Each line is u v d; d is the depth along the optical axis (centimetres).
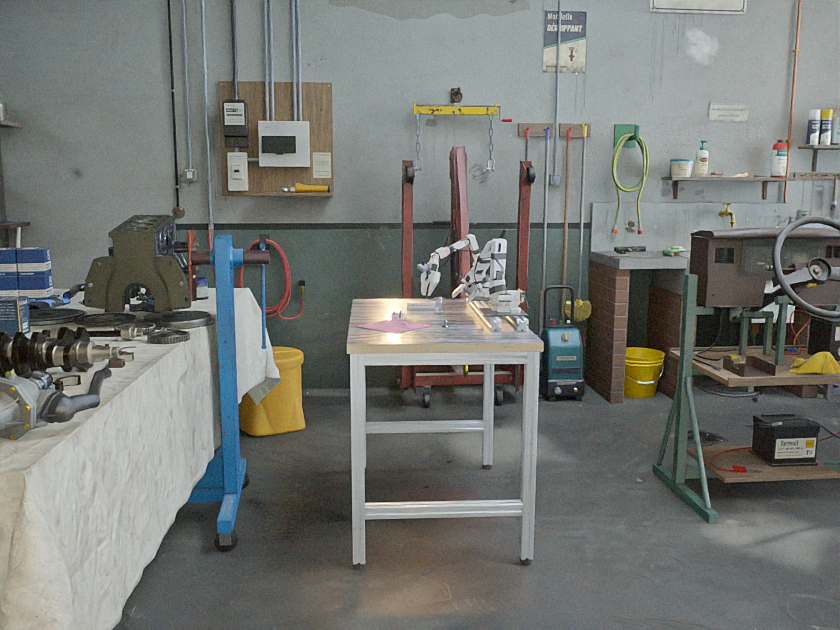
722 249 307.1
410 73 460.0
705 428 409.3
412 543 278.5
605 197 484.6
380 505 258.5
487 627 226.0
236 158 450.5
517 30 462.2
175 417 234.7
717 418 426.7
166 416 224.6
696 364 313.0
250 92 450.6
